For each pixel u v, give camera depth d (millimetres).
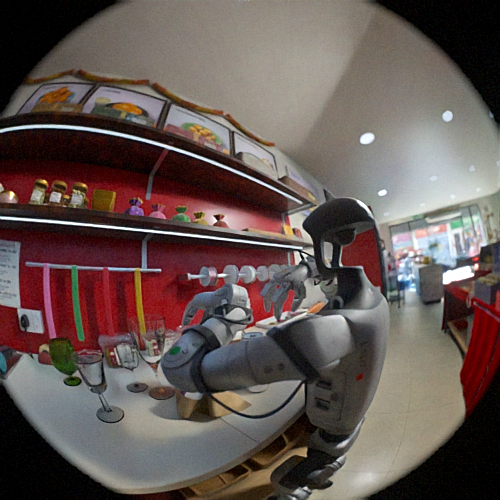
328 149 1791
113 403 211
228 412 259
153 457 93
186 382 174
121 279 588
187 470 83
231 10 266
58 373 201
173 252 779
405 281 4507
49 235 376
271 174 1007
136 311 603
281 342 177
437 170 1647
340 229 274
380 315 205
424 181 2141
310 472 113
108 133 401
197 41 505
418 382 637
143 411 223
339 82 836
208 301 382
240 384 167
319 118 1311
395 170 2026
